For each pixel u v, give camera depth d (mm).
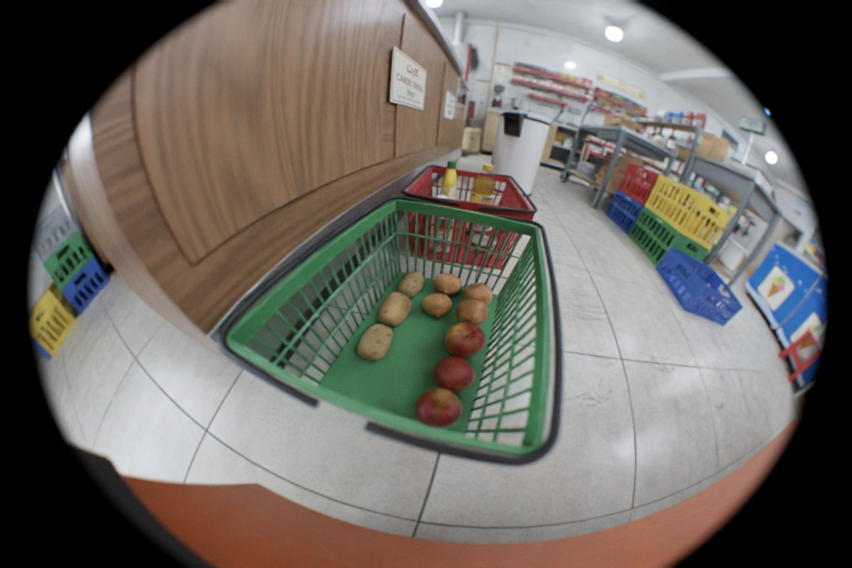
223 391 310
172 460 161
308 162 254
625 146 1057
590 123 2293
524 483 243
